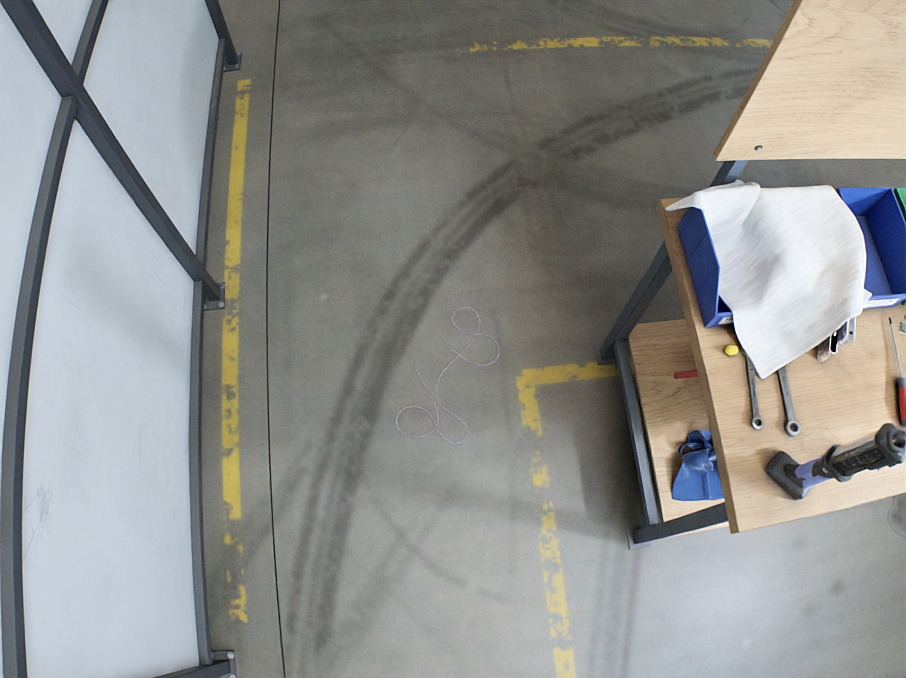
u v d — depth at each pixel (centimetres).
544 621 182.9
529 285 223.0
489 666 178.0
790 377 120.8
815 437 116.3
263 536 191.6
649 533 174.9
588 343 215.3
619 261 226.6
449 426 205.0
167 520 160.2
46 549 100.7
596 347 214.2
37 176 110.8
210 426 204.2
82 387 124.7
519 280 223.6
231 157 243.0
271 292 221.7
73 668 99.4
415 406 206.8
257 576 187.0
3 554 85.9
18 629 82.5
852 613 180.4
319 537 191.9
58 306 117.6
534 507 195.7
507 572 188.4
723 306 125.7
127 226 154.8
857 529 190.8
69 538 109.7
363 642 180.3
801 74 93.1
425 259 226.5
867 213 133.2
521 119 249.4
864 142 111.5
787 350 120.9
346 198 235.6
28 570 93.3
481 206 234.4
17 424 94.3
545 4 274.8
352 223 231.7
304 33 267.9
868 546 188.5
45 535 101.3
